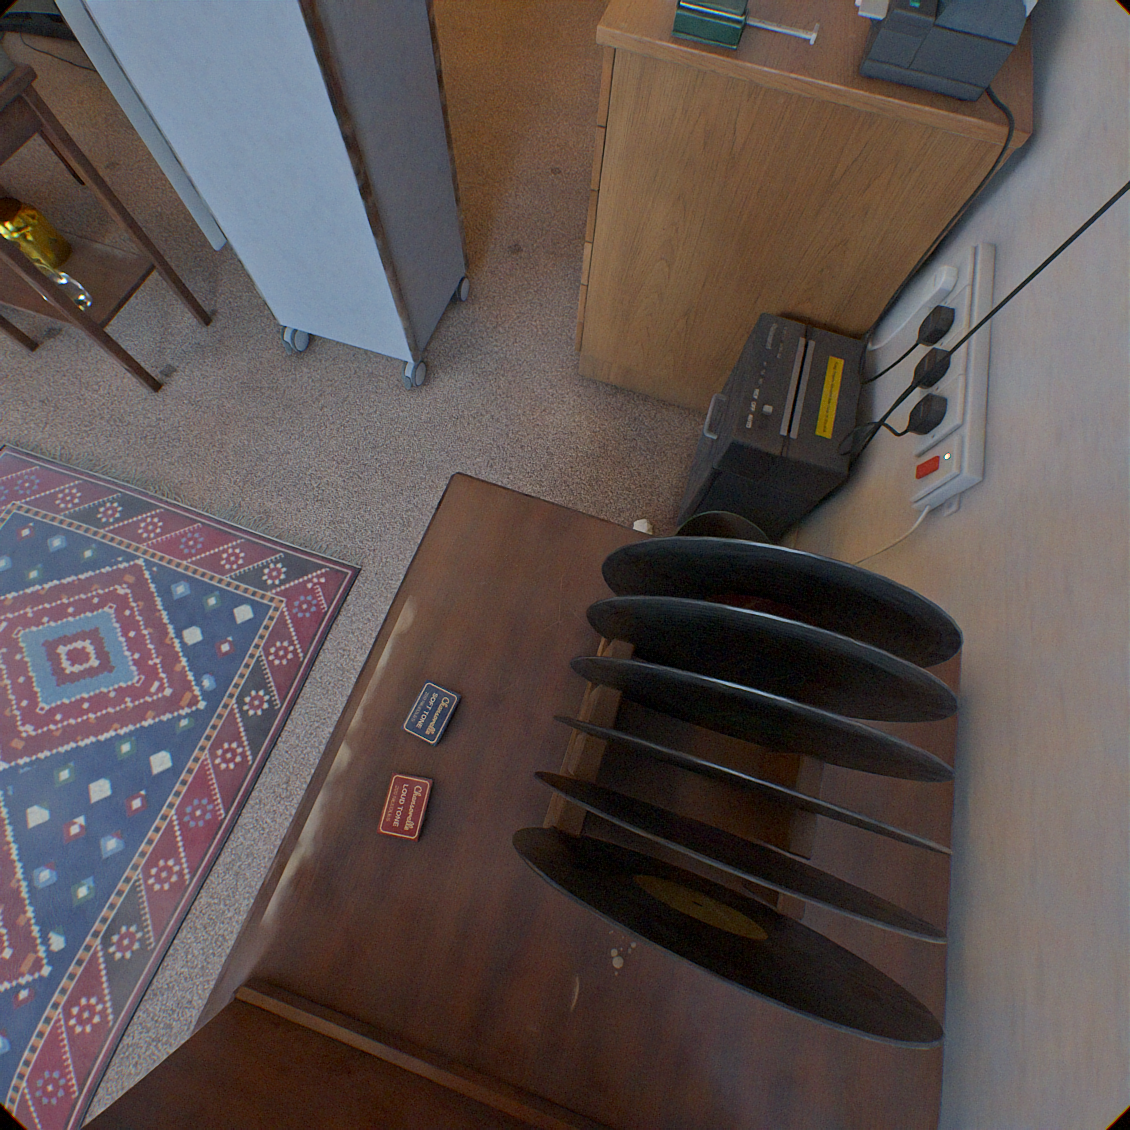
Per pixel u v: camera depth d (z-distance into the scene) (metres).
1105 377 0.519
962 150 0.788
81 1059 0.945
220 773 1.118
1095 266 0.581
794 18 0.813
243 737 1.145
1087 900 0.387
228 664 1.198
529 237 1.725
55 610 1.223
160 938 1.013
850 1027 0.208
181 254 1.631
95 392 1.442
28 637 1.199
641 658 0.482
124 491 1.336
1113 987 0.354
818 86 0.765
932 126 0.765
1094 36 0.712
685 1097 0.397
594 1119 0.390
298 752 1.145
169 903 1.033
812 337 1.058
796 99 0.796
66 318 1.263
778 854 0.390
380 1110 0.332
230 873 1.060
